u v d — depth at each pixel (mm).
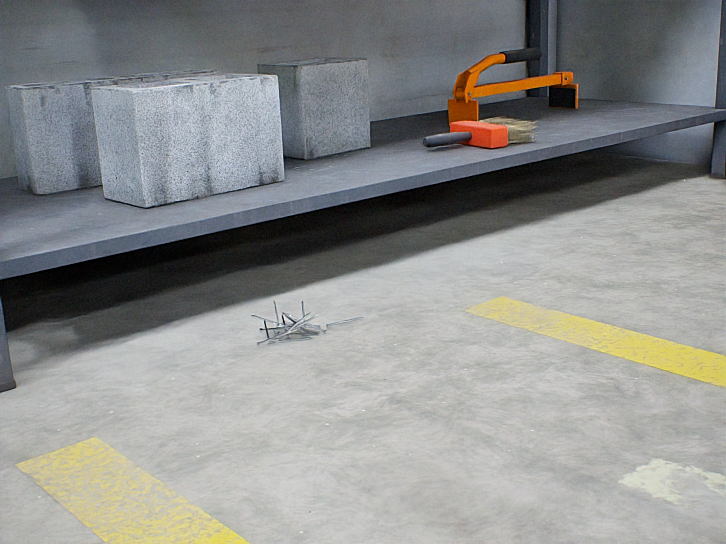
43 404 1254
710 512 930
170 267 1877
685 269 1717
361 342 1427
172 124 1551
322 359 1367
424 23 2594
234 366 1355
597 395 1207
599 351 1351
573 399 1198
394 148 2045
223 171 1636
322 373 1316
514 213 2201
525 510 949
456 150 1985
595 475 1010
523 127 2023
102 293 1727
